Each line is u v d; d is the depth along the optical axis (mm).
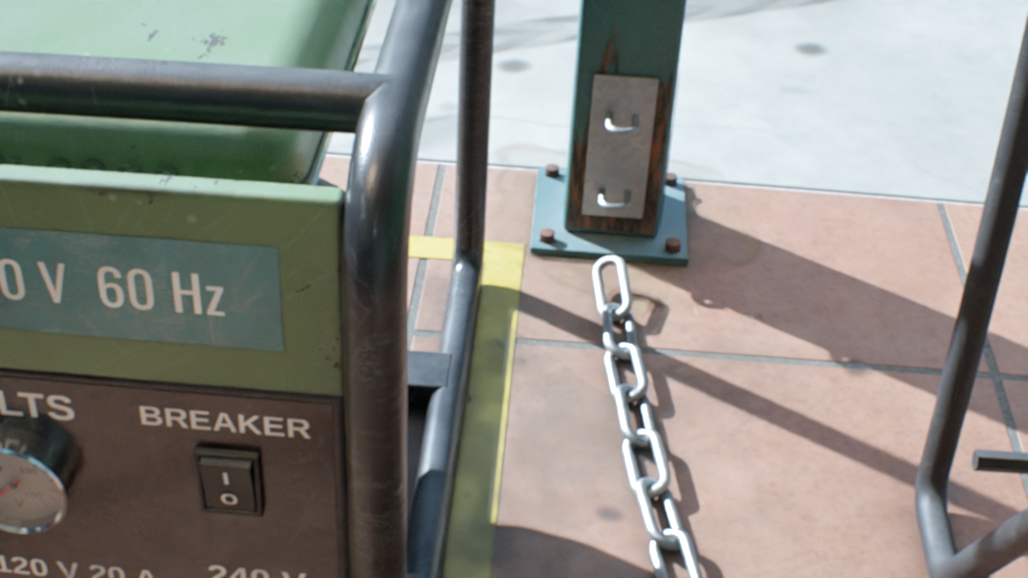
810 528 963
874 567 936
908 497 991
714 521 965
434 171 1304
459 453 1006
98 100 560
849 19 1609
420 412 1040
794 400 1070
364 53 1481
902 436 1042
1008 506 987
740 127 1395
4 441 610
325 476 622
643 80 1127
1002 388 1093
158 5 684
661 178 1183
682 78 1470
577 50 1122
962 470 1015
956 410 936
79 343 581
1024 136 852
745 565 933
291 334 571
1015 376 1106
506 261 1195
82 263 557
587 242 1210
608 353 1092
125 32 659
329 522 638
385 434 575
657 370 1091
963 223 1279
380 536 607
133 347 580
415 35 592
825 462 1016
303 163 625
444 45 1501
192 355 581
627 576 921
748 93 1452
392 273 532
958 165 1359
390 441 578
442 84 1435
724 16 1593
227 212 539
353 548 619
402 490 601
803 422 1050
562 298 1159
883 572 933
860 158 1359
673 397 1066
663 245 1212
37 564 669
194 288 560
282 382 586
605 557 934
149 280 559
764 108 1428
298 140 619
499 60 1482
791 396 1074
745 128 1394
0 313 574
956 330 919
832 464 1015
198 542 652
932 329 1149
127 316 571
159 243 549
